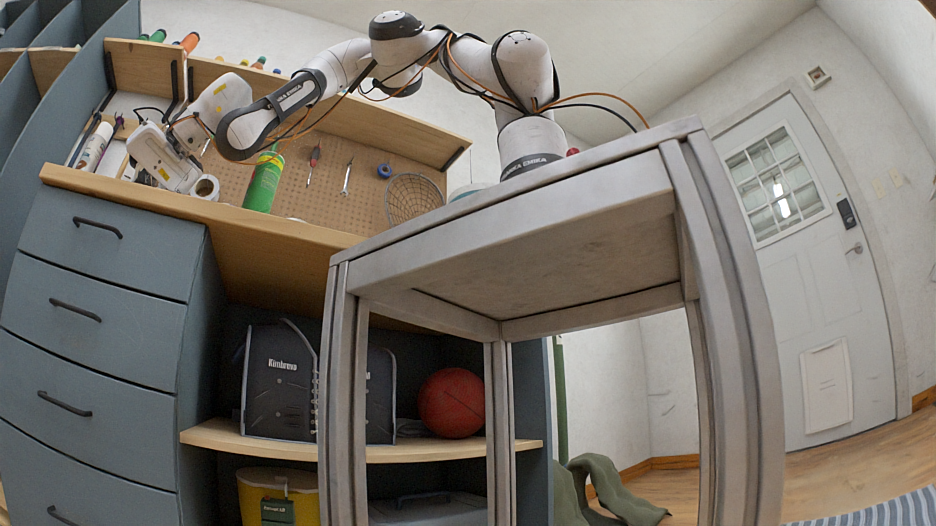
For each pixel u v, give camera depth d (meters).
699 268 0.175
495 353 0.632
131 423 0.315
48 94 0.369
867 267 0.868
